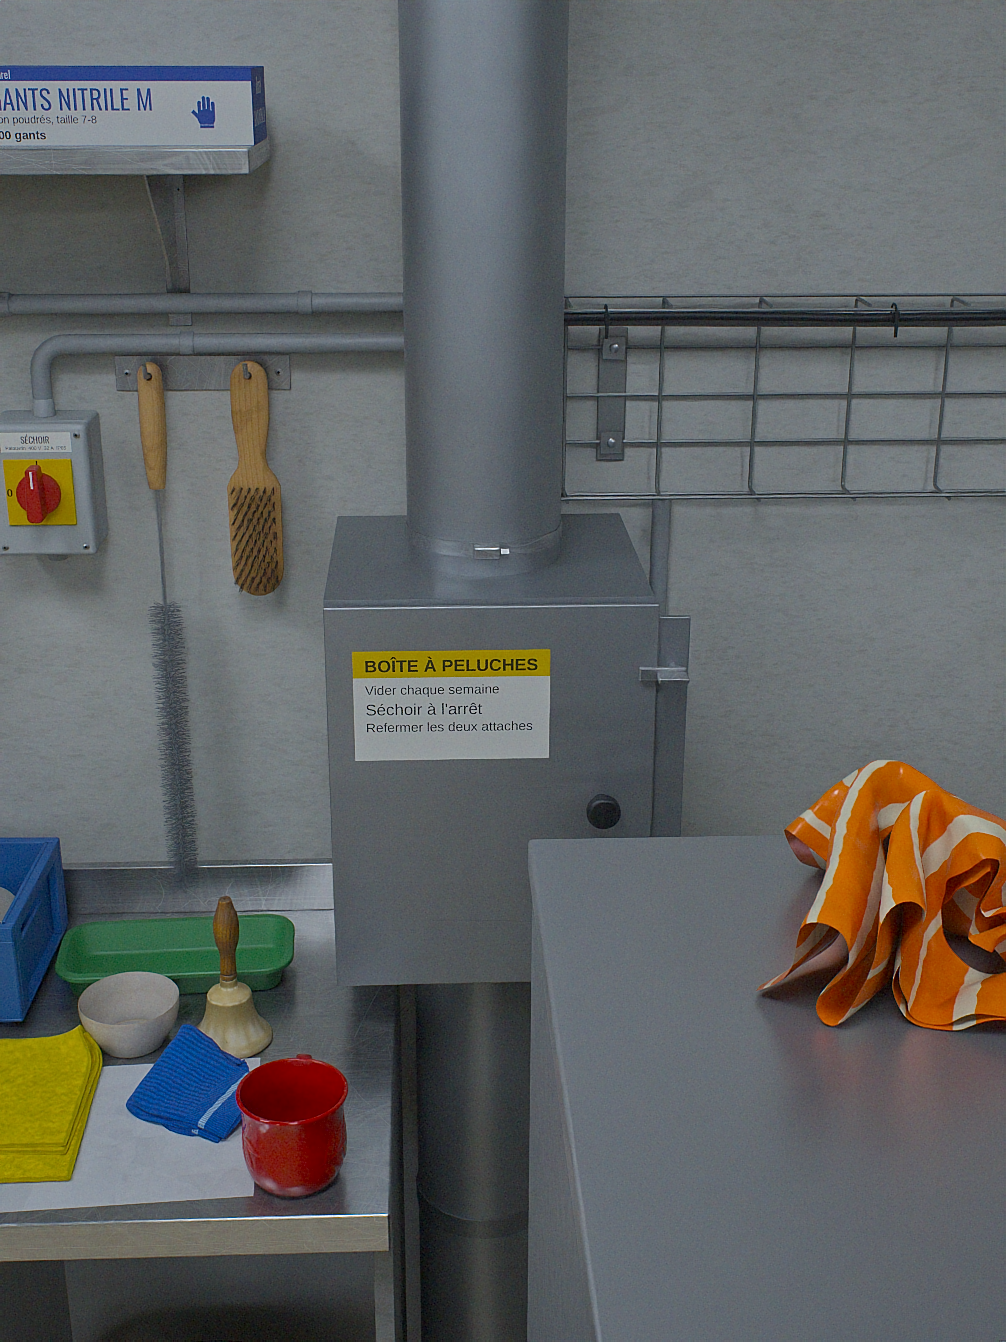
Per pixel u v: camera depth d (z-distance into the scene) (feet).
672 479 5.789
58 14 5.172
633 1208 2.405
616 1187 2.449
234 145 4.745
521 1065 5.752
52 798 6.119
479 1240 5.970
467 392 4.882
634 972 3.014
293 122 5.316
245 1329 6.980
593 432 5.717
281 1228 4.647
